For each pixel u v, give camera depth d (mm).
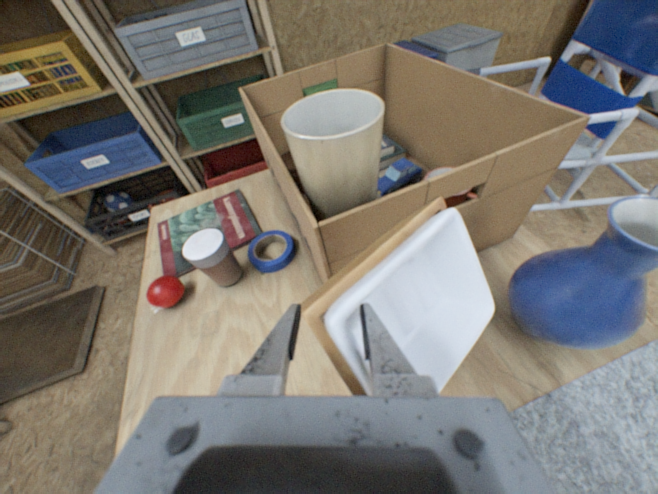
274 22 1660
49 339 1459
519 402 344
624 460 297
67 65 1302
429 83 547
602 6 1158
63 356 1379
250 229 609
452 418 69
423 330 177
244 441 66
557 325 310
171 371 435
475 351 389
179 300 512
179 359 447
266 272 535
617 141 1942
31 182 1807
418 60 552
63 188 1512
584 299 287
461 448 62
